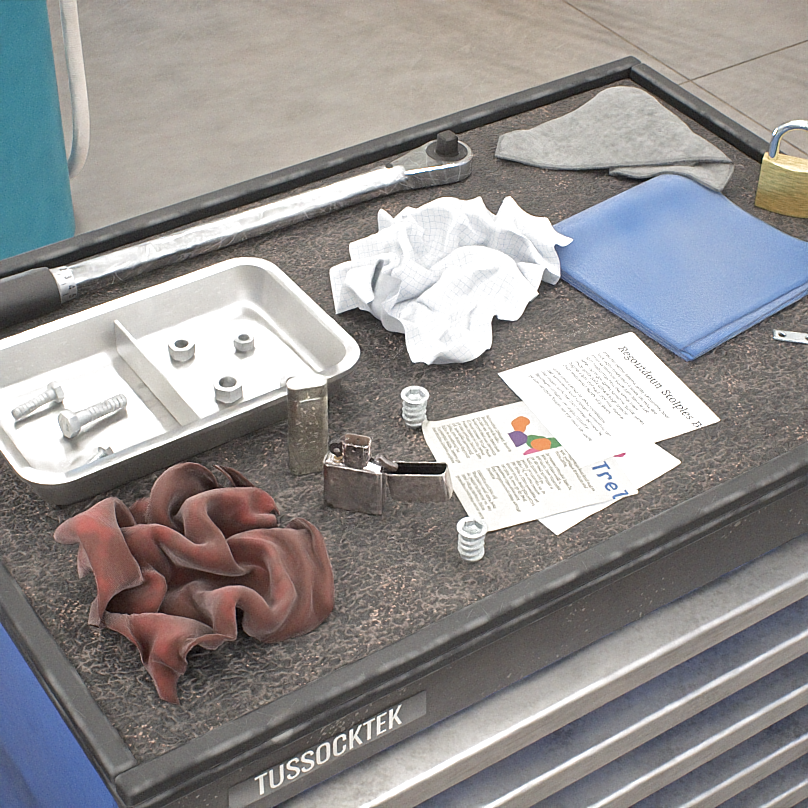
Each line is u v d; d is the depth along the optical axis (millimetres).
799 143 3161
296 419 1028
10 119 2552
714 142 1380
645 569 1029
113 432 1084
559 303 1204
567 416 1104
